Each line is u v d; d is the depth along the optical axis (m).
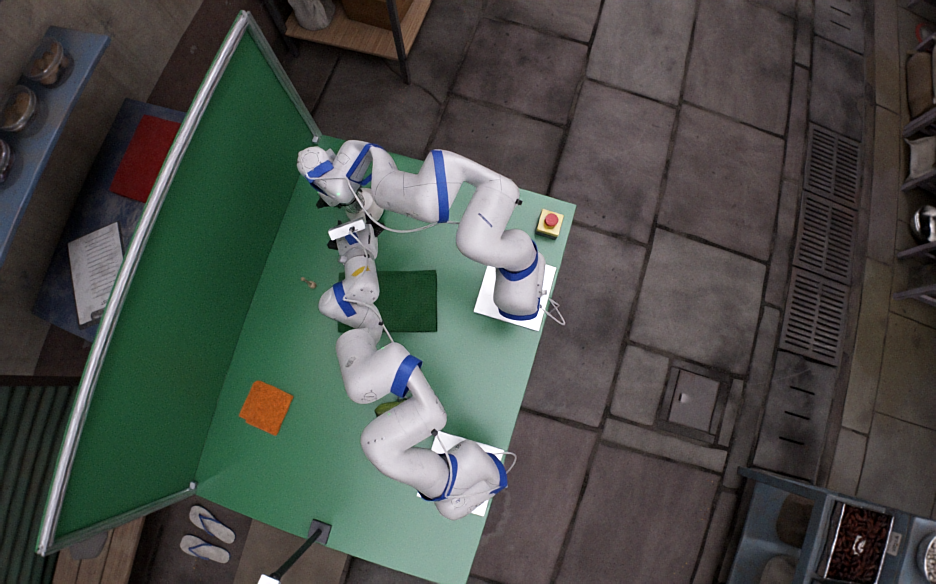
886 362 2.260
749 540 1.936
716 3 2.659
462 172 0.928
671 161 2.457
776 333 2.294
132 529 1.687
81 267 1.457
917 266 2.360
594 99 2.519
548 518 2.132
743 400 2.235
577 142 2.471
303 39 2.356
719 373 2.257
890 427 2.195
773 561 1.882
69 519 0.861
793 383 2.244
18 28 1.090
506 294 1.066
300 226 1.534
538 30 2.605
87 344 1.750
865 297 2.325
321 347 1.464
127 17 1.455
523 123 2.490
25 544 1.633
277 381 1.444
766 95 2.542
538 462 2.180
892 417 2.210
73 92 1.134
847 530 1.439
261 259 1.478
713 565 2.083
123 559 1.663
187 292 1.133
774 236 2.390
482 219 0.922
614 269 2.348
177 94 1.850
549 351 2.274
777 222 2.404
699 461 2.177
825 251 2.371
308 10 2.190
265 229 1.447
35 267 1.411
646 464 2.177
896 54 2.626
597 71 2.553
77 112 1.399
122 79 1.540
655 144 2.474
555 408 2.225
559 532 2.120
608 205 2.409
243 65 1.072
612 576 2.079
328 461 1.401
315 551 2.091
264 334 1.470
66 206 1.476
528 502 2.146
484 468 1.021
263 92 1.197
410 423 0.915
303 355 1.459
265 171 1.341
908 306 2.317
